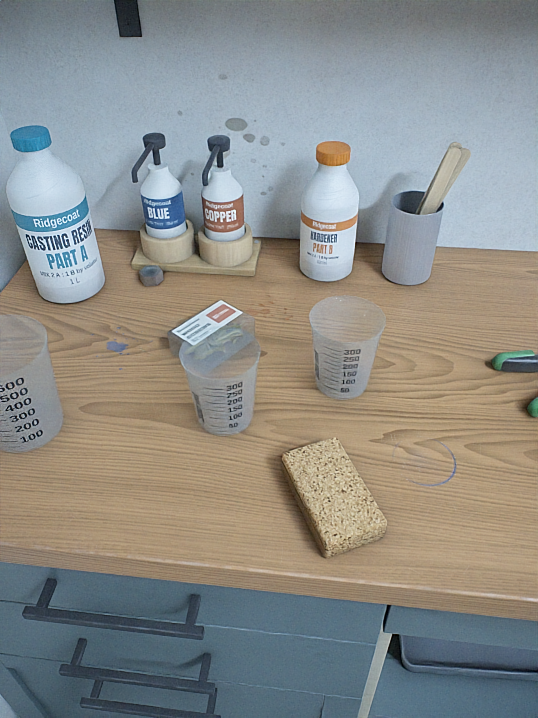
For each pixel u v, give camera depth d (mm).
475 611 535
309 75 801
